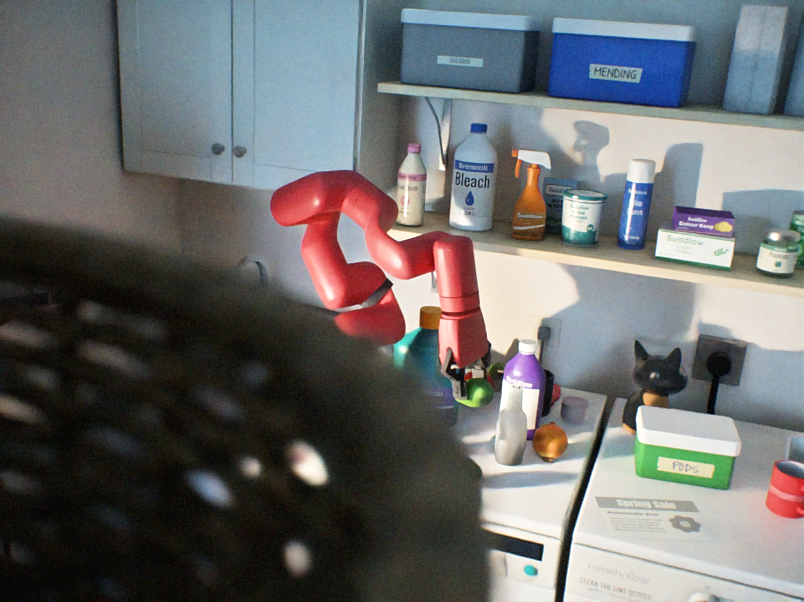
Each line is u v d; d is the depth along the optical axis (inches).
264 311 5.15
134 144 91.24
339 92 81.86
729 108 75.26
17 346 6.89
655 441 72.43
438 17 78.85
